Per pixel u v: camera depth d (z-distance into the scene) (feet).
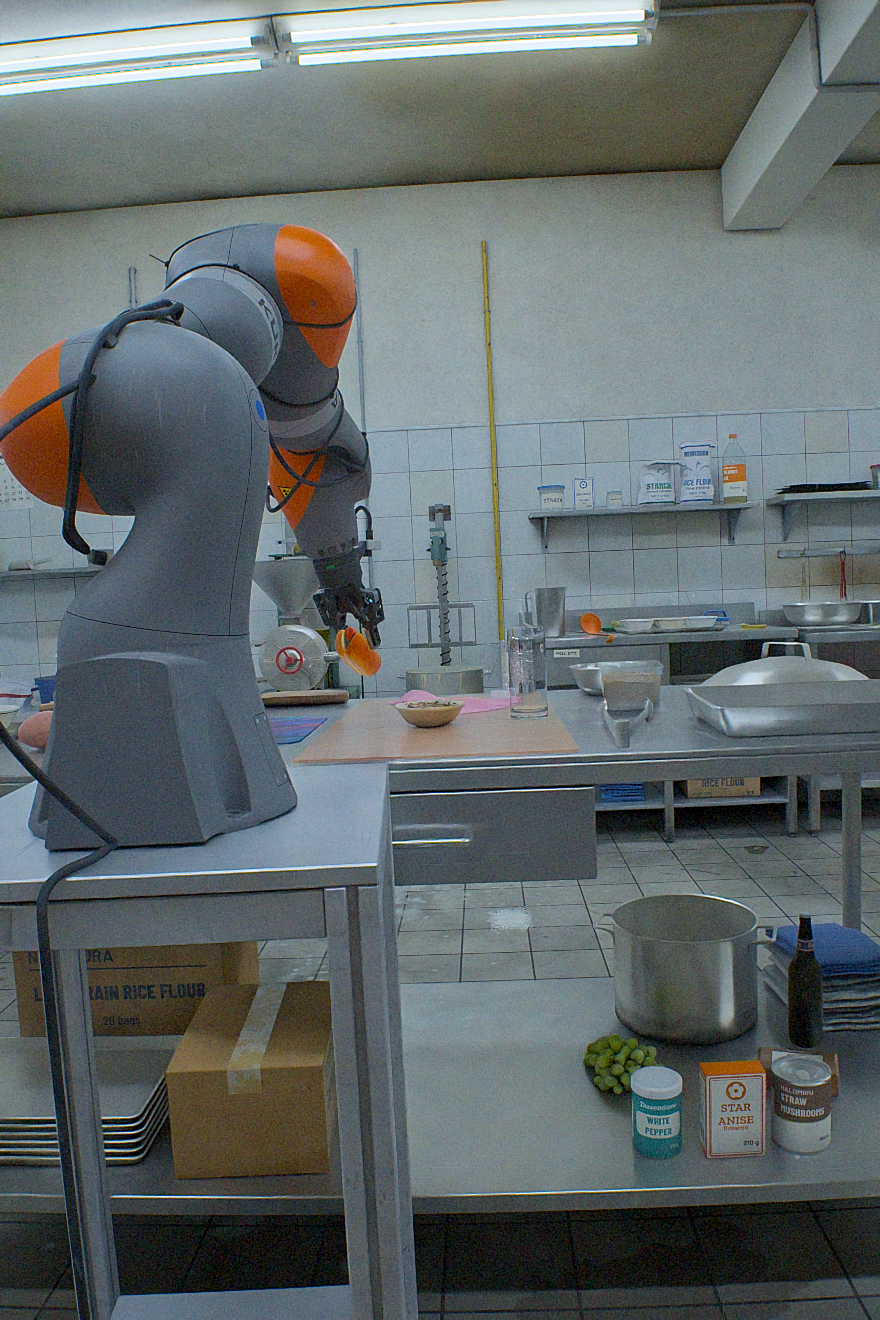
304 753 4.282
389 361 14.088
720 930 6.215
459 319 14.009
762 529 14.039
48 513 14.432
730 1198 4.188
